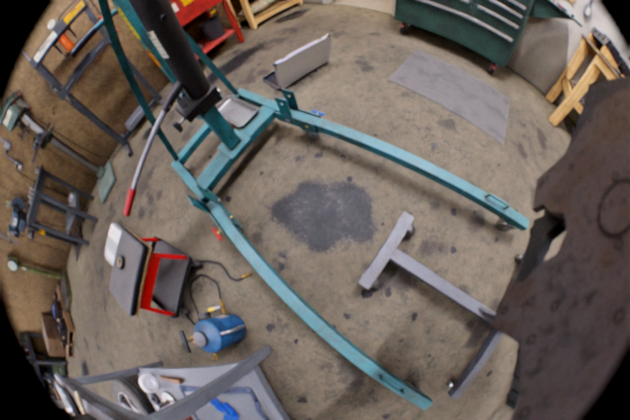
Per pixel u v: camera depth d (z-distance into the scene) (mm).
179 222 1074
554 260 119
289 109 934
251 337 820
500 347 625
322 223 975
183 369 580
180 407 222
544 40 705
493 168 955
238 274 934
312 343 791
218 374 575
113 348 783
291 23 1767
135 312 553
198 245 1010
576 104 655
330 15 1753
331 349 772
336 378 716
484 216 879
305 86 1308
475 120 1071
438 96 1162
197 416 479
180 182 1174
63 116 725
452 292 683
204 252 992
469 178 956
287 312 852
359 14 1711
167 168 1240
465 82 1196
